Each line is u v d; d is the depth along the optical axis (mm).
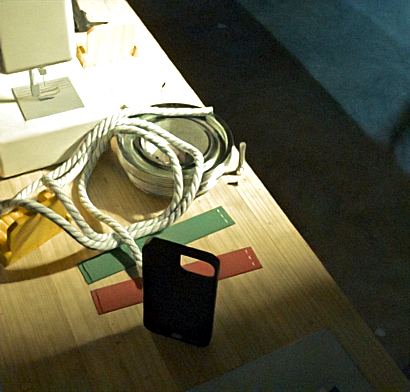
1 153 893
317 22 2739
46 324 772
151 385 725
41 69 902
